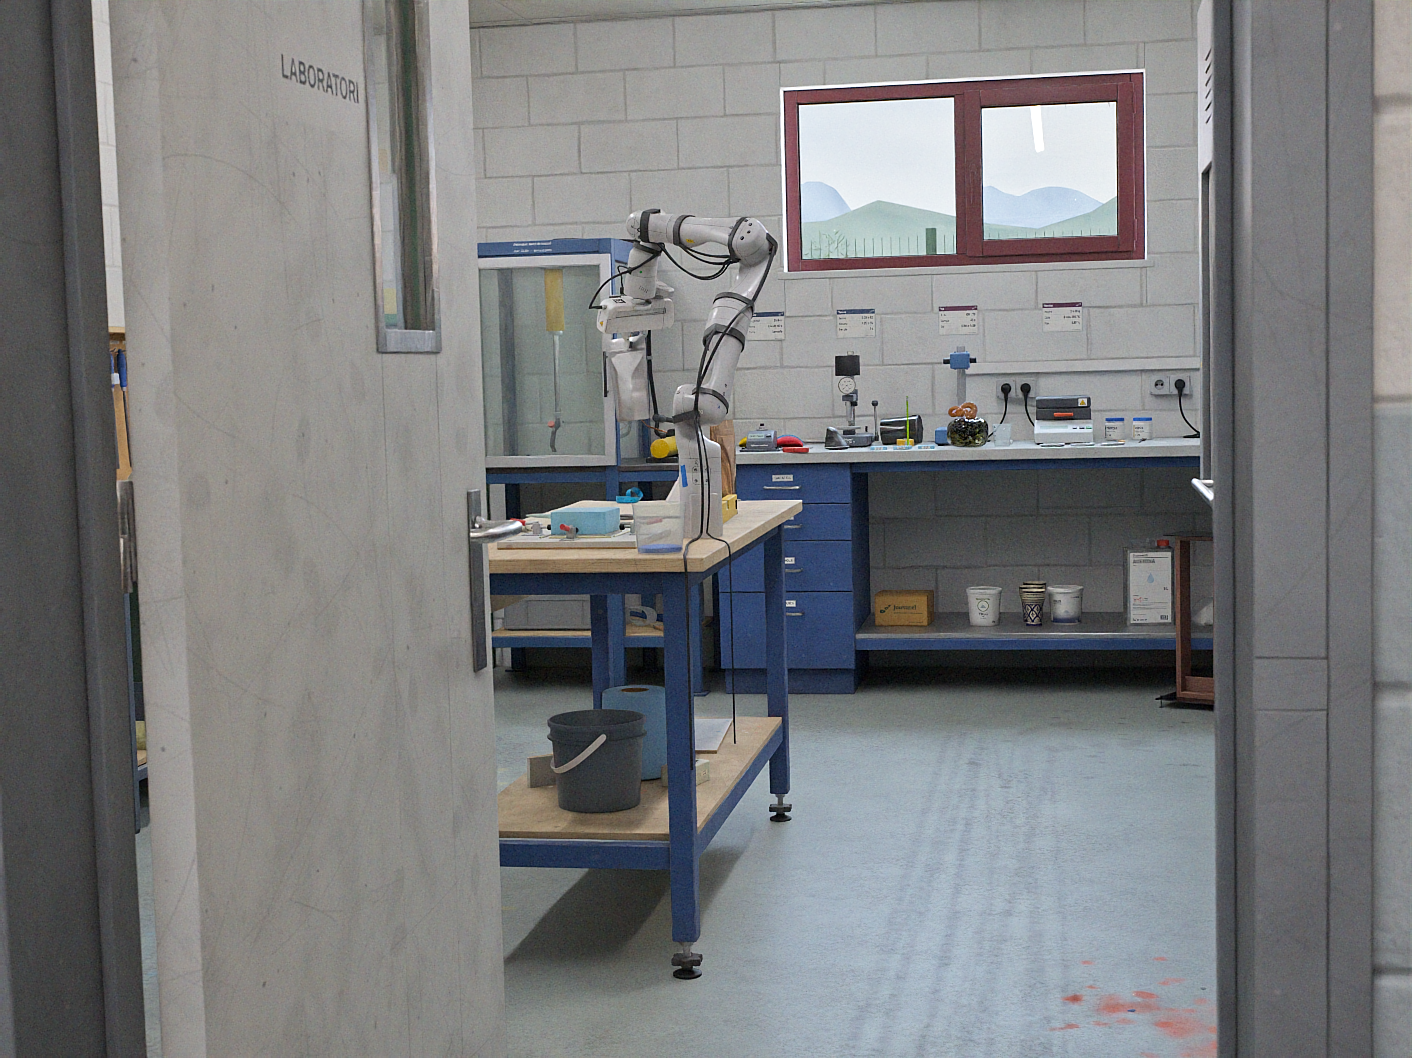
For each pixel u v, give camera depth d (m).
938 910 4.438
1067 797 5.523
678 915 3.987
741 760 4.739
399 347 2.334
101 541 1.692
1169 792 5.550
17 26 1.593
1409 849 1.376
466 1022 2.570
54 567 1.641
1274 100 1.337
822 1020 3.724
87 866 1.690
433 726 2.451
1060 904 4.459
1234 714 1.521
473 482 2.628
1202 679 6.855
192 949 1.792
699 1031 3.682
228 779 1.853
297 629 2.023
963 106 7.760
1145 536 7.684
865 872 4.781
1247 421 1.393
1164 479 7.653
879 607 7.445
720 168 7.860
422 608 2.415
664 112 7.878
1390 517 1.359
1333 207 1.336
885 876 4.740
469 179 2.627
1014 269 7.681
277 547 1.974
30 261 1.608
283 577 1.989
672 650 3.942
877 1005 3.801
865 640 7.239
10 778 1.568
